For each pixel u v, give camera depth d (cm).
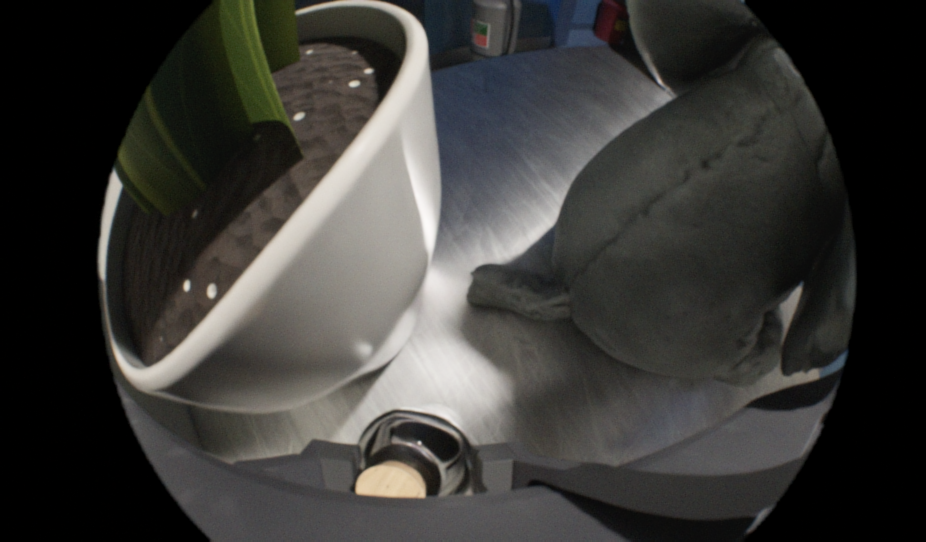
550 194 20.6
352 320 6.3
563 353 16.7
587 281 12.3
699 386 16.0
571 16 153.0
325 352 6.1
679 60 8.0
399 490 5.4
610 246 10.9
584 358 16.7
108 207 5.7
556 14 144.0
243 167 5.7
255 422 13.9
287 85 7.0
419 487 5.5
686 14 5.4
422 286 10.5
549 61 27.5
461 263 18.4
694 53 7.1
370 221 5.2
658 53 8.2
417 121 5.7
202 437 12.6
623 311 11.0
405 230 6.8
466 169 21.0
